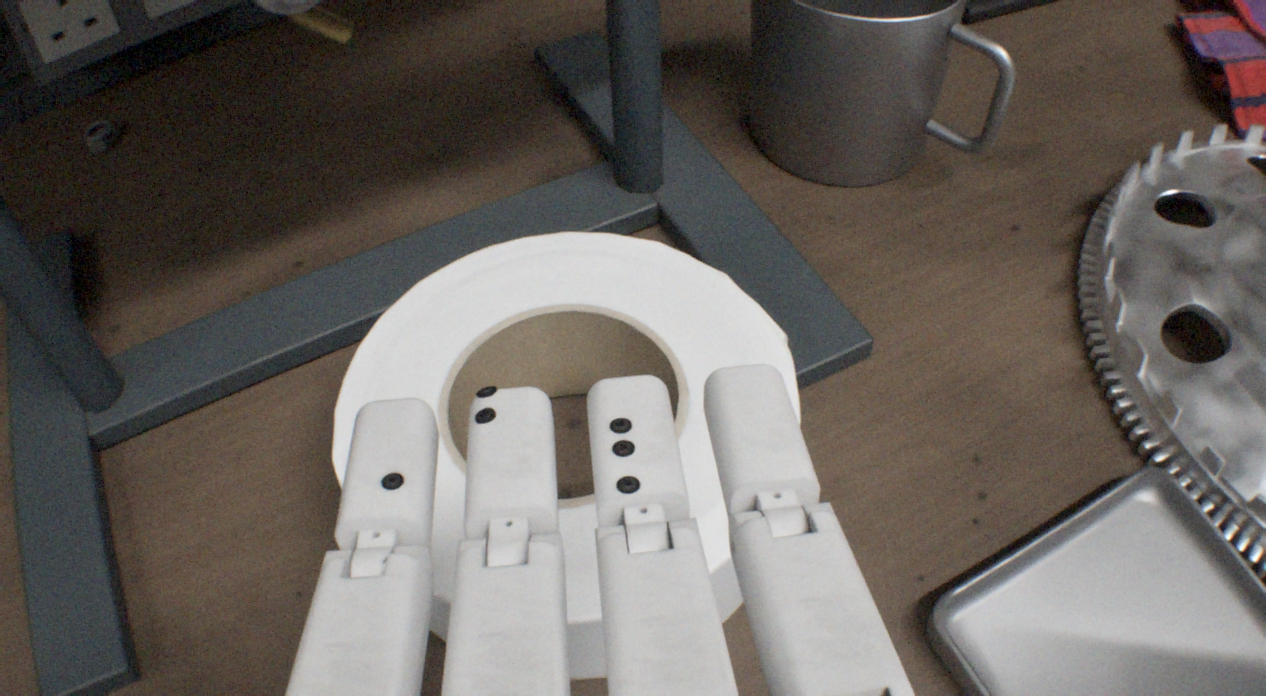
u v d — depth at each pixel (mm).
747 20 541
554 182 434
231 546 338
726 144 469
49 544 324
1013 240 424
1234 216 388
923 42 380
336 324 385
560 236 356
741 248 406
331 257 430
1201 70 515
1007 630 305
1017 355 382
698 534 132
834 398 372
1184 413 336
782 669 107
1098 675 292
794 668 106
